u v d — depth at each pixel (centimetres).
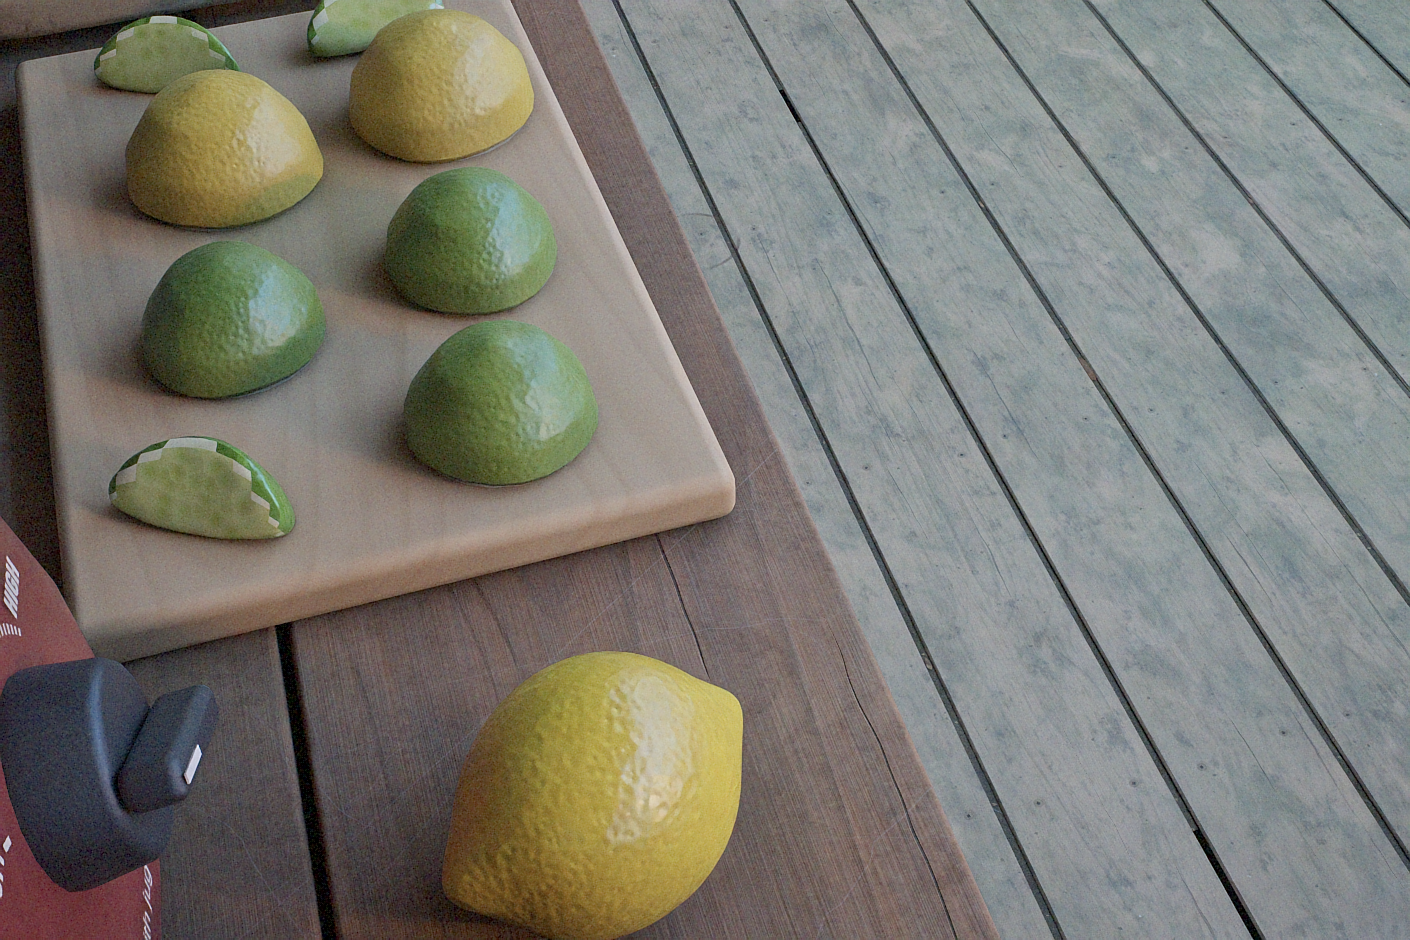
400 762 43.8
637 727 37.6
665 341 52.1
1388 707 159.6
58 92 61.6
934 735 158.5
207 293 49.7
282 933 40.6
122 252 55.3
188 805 43.1
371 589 46.7
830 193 213.8
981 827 151.8
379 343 52.2
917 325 197.0
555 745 37.2
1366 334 194.5
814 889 41.1
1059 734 158.3
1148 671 163.0
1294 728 158.3
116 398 50.7
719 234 208.7
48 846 32.4
